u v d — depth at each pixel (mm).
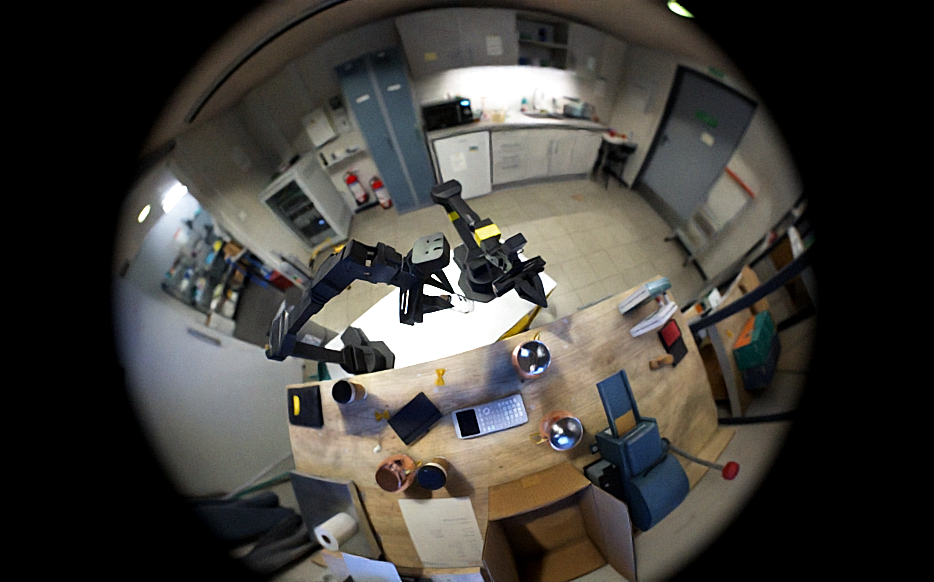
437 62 913
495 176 1949
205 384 405
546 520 247
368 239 2083
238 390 644
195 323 447
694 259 1349
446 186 586
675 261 1447
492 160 1758
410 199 2036
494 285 436
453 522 277
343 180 1909
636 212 1855
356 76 761
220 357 589
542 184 2221
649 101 938
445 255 239
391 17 496
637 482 172
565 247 1694
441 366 502
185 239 965
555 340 495
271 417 820
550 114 1621
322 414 448
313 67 659
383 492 329
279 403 959
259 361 927
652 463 190
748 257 580
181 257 840
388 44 750
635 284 1412
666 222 1729
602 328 487
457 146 1528
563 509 257
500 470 350
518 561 172
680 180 1253
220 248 1545
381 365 650
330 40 496
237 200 879
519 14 514
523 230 1847
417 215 2157
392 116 1180
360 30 525
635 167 1789
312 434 413
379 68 769
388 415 443
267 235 1302
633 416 299
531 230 1837
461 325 729
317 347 440
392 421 426
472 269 676
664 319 335
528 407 423
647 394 364
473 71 1184
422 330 737
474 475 350
